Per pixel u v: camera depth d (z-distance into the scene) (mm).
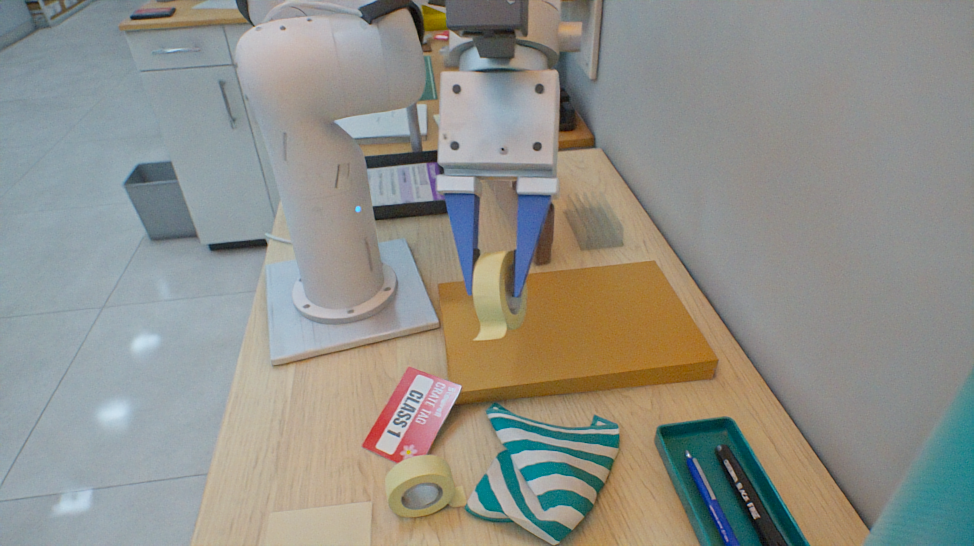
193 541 498
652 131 854
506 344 640
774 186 578
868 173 457
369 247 683
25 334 2097
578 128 1150
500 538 493
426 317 700
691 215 760
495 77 396
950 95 381
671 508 510
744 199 633
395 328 686
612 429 564
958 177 381
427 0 470
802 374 565
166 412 1795
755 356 644
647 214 906
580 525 500
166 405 1817
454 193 413
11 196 2918
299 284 742
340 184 617
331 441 576
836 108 483
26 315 2183
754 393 609
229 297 2233
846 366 504
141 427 1752
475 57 396
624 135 967
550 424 581
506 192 864
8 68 4576
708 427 566
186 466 1639
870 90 446
